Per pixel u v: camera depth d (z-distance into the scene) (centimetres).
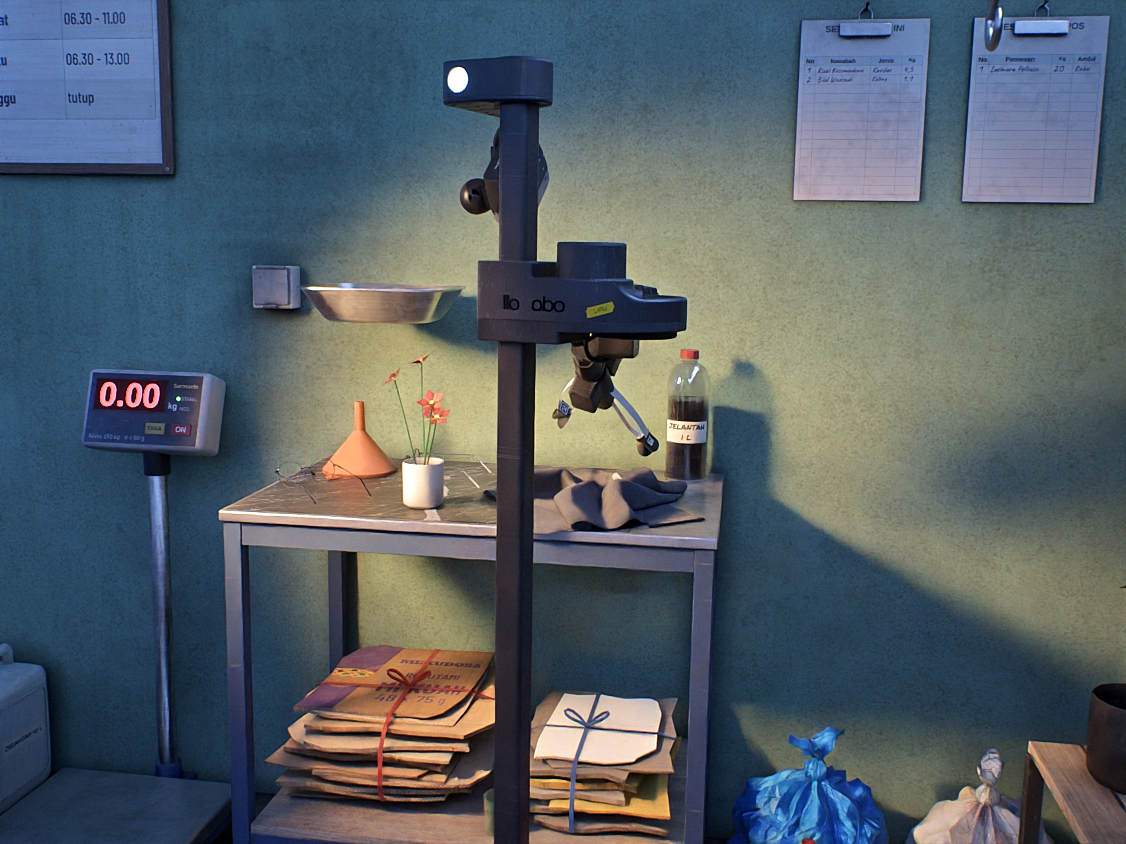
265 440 230.6
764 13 202.8
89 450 237.4
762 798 200.4
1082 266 200.6
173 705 232.5
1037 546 208.9
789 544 216.3
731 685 222.4
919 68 199.5
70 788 222.4
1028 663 212.4
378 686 207.3
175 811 214.2
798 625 218.4
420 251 219.6
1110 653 209.6
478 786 202.6
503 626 141.7
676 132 208.4
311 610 234.7
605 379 170.7
